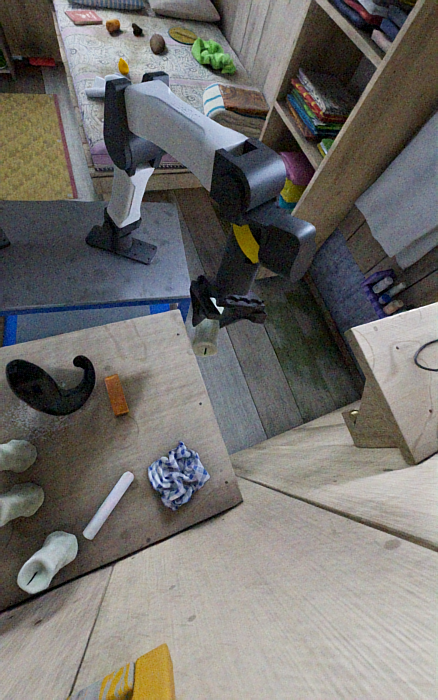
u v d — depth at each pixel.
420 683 0.138
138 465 0.523
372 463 0.497
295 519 0.394
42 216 0.741
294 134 1.148
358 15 0.794
